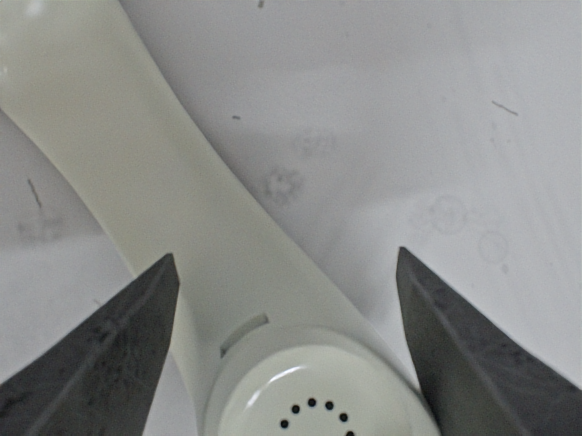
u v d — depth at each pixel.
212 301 0.108
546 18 0.149
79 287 0.134
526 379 0.065
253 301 0.105
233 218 0.117
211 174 0.120
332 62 0.143
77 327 0.080
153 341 0.094
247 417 0.094
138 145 0.117
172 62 0.139
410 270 0.095
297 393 0.096
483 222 0.144
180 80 0.139
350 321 0.099
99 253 0.135
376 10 0.145
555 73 0.148
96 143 0.116
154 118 0.119
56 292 0.133
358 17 0.144
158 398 0.134
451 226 0.143
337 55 0.143
